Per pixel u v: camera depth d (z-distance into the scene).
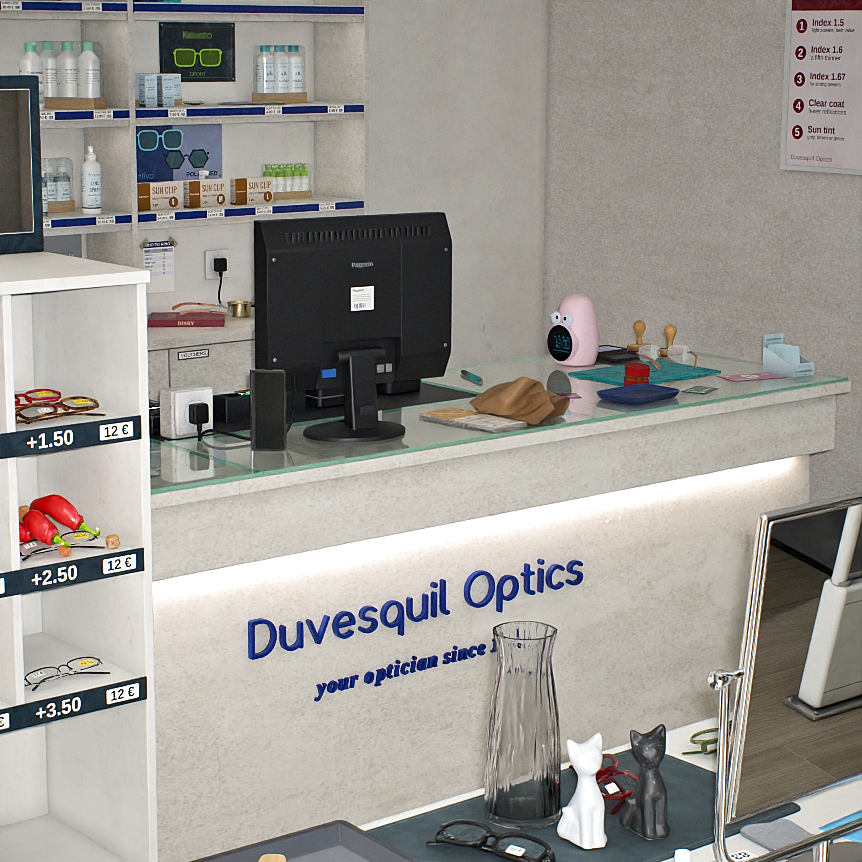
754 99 5.977
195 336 5.412
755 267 6.052
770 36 5.901
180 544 3.537
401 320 3.925
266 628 3.757
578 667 4.313
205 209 5.570
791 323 5.970
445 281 3.963
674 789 2.185
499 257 6.646
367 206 5.933
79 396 2.966
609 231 6.515
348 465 3.713
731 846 2.038
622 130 6.415
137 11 5.341
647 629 4.435
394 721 3.998
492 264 6.631
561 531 4.216
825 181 5.808
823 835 1.905
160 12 5.382
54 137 5.518
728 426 4.419
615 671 4.389
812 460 5.970
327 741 3.895
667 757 2.282
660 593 4.444
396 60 6.245
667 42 6.220
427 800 4.090
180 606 3.624
